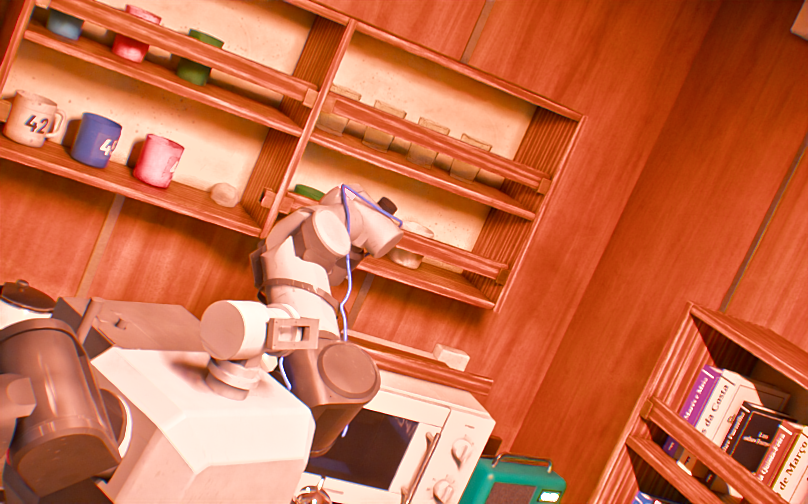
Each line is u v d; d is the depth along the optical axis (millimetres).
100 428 1241
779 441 2148
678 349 2378
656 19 2862
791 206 2514
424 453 2523
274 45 2551
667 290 2774
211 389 1407
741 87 2757
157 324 1522
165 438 1306
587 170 2931
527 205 2729
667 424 2325
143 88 2484
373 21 2619
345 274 2065
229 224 2441
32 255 2525
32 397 1228
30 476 1243
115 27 2244
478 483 2620
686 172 2837
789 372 2090
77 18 2290
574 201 2947
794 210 2503
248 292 2724
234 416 1378
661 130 2965
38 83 2408
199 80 2411
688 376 2409
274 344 1372
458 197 2823
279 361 1578
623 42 2851
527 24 2749
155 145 2417
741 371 2454
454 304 2924
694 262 2722
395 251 2700
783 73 2651
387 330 2882
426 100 2714
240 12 2503
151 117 2510
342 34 2399
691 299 2695
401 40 2441
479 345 2988
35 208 2495
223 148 2586
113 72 2453
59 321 1301
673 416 2318
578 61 2826
